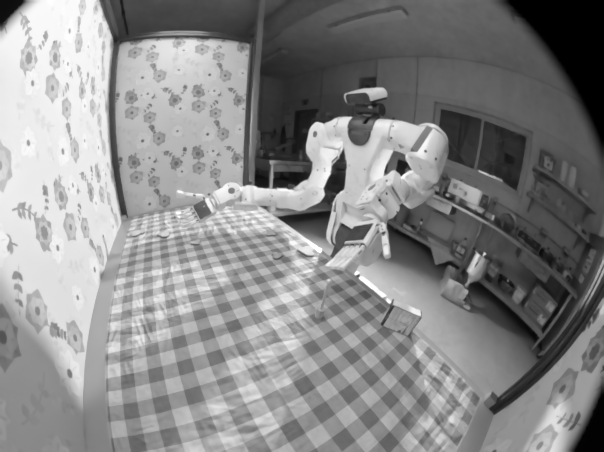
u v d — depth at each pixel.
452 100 1.378
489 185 1.425
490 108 0.920
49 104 0.163
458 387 0.274
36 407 0.104
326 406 0.294
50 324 0.216
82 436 0.167
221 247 0.728
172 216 0.979
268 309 0.491
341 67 2.723
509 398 0.153
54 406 0.143
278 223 0.945
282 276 0.605
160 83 0.670
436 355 0.360
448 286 1.542
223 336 0.415
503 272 1.465
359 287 0.578
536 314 0.806
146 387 0.292
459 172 1.790
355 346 0.403
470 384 0.270
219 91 0.837
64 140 0.277
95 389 0.257
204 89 0.796
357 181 0.643
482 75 0.718
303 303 0.514
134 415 0.241
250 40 0.671
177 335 0.403
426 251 2.508
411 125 0.400
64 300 0.285
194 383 0.318
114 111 0.624
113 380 0.285
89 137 0.439
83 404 0.222
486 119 1.097
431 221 2.374
